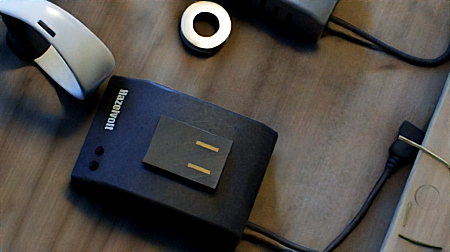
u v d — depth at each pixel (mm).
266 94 1213
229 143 1131
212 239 1173
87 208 1172
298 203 1187
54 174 1178
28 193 1172
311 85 1218
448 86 936
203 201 1125
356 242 1181
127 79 1165
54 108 1195
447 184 916
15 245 1159
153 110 1144
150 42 1219
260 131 1146
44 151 1184
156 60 1214
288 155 1199
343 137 1207
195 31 1225
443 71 1231
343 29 1236
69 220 1168
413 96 1223
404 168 1203
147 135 1138
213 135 1132
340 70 1224
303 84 1218
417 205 910
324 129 1208
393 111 1217
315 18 1184
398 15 1243
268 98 1212
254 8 1235
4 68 1202
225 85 1212
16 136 1185
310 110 1212
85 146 1155
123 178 1126
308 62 1224
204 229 1137
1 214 1165
